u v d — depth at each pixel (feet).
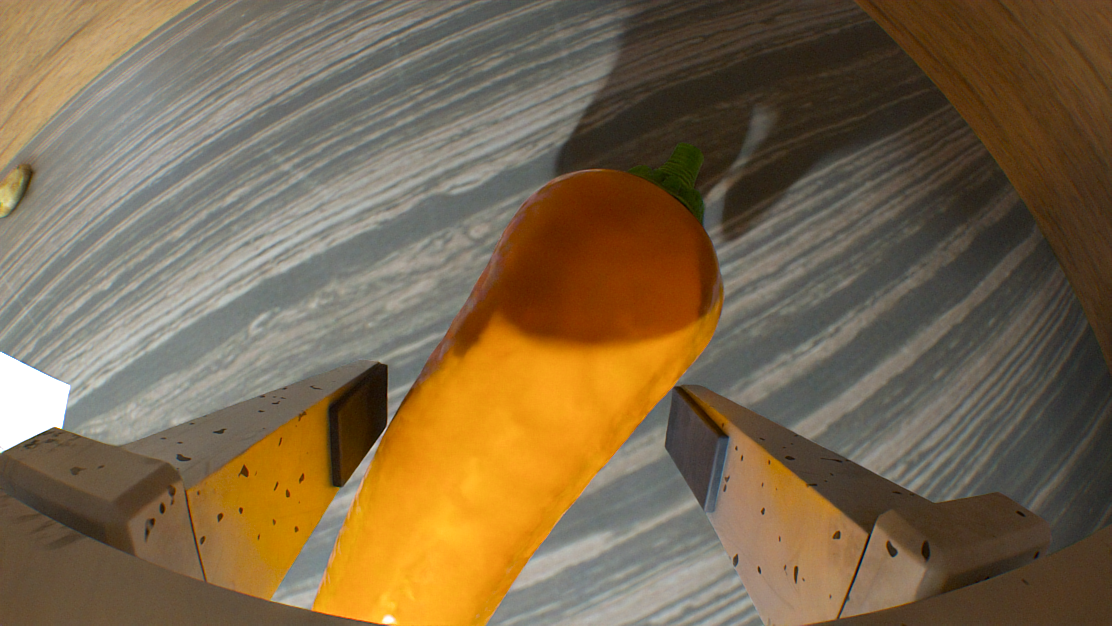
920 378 0.591
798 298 0.639
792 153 0.710
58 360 0.679
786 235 0.668
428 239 0.696
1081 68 0.421
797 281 0.646
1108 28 0.324
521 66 0.789
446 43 0.820
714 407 0.317
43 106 0.879
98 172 0.816
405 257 0.689
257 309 0.680
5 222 0.822
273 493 0.199
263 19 0.905
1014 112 0.603
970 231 0.654
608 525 0.567
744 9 0.818
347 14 0.875
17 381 0.670
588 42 0.800
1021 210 0.661
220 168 0.773
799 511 0.193
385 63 0.815
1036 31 0.474
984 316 0.609
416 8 0.861
